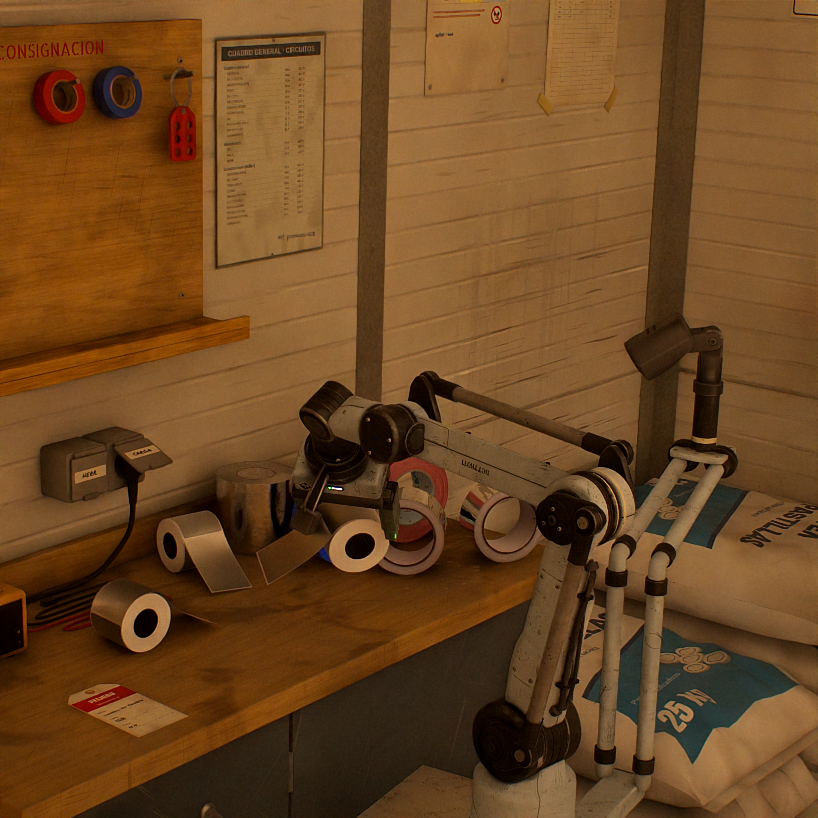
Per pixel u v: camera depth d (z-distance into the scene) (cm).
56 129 209.9
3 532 219.6
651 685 183.8
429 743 227.5
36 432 220.6
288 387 256.3
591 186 308.4
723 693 263.5
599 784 187.4
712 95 319.2
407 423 174.9
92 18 214.8
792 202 313.4
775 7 308.2
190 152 223.4
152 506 239.2
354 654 208.4
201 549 229.0
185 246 230.2
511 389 301.2
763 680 272.0
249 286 245.7
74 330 218.1
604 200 312.5
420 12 263.0
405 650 215.0
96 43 212.0
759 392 325.1
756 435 327.2
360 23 253.1
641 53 312.7
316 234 254.1
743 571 281.5
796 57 307.6
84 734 186.5
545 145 295.3
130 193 221.0
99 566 231.2
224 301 242.5
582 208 307.5
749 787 249.9
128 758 181.6
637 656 273.2
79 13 213.1
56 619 215.5
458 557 240.6
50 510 225.0
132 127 219.1
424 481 247.4
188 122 226.3
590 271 313.5
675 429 338.0
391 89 261.2
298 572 233.5
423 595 226.9
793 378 320.1
